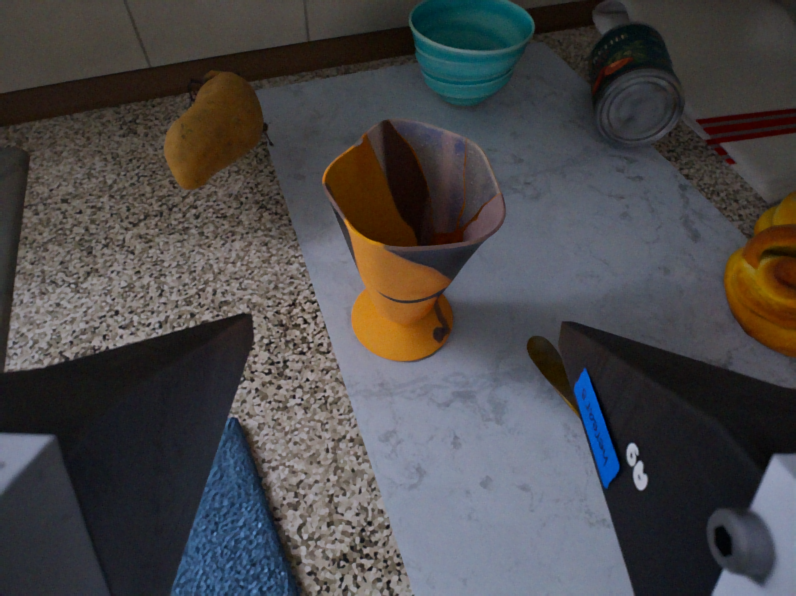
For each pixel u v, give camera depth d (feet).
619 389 0.257
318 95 1.538
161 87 1.525
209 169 1.076
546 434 0.910
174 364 0.233
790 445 0.166
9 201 1.238
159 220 1.225
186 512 0.249
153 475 0.214
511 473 0.867
